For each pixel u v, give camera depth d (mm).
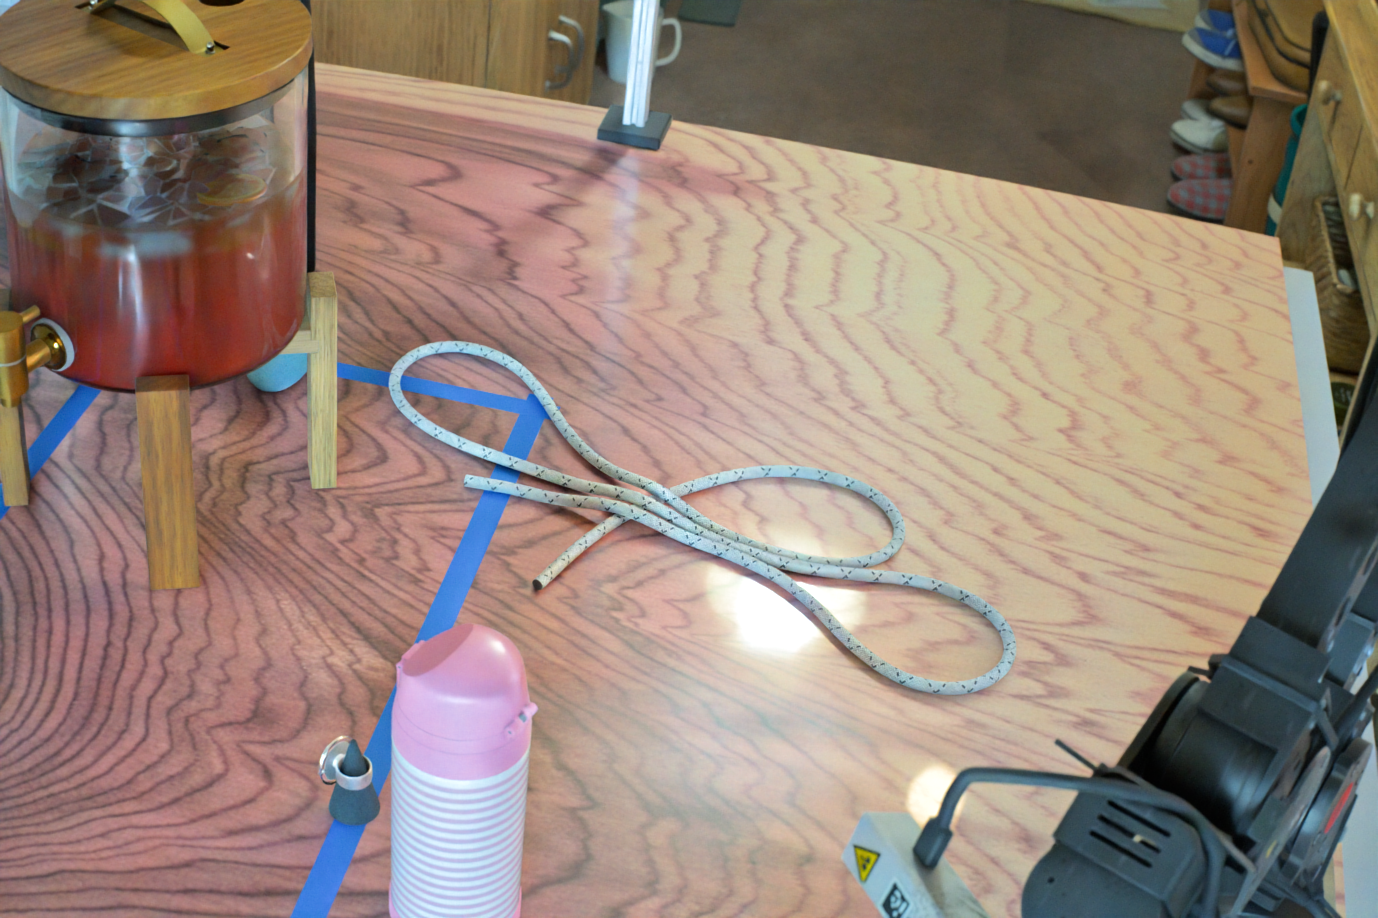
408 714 961
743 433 1477
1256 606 1359
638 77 1831
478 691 946
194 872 1076
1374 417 856
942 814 760
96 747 1147
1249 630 834
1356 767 938
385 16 2947
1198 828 766
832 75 4222
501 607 1290
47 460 1372
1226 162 3887
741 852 1130
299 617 1262
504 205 1730
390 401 1470
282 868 1086
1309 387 1615
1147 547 1405
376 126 1836
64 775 1125
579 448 1431
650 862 1118
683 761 1188
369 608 1276
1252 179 3409
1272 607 844
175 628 1242
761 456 1455
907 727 1229
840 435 1486
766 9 4493
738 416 1495
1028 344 1620
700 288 1643
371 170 1764
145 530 1240
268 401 1456
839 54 4319
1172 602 1355
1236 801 813
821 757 1201
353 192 1727
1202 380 1601
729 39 4329
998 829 1161
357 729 1184
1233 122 3690
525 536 1353
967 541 1393
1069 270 1731
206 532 1324
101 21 1166
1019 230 1783
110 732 1159
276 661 1226
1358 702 854
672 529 1358
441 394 1483
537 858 1112
